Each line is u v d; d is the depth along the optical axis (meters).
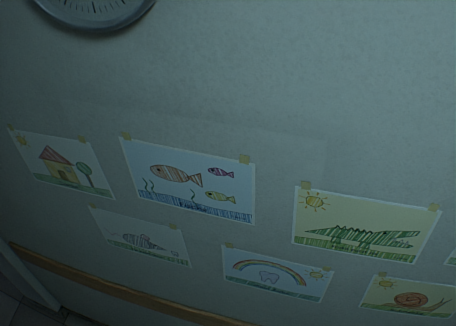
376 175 0.695
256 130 0.701
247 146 0.737
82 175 0.985
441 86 0.527
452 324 1.043
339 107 0.613
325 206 0.796
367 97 0.584
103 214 1.106
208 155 0.785
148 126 0.775
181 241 1.078
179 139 0.776
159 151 0.820
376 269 0.916
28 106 0.845
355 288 1.010
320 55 0.557
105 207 1.073
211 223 0.966
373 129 0.624
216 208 0.911
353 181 0.723
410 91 0.552
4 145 1.014
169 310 1.513
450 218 0.716
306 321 1.259
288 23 0.534
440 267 0.842
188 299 1.402
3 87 0.822
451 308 0.969
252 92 0.642
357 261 0.912
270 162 0.750
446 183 0.656
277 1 0.514
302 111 0.641
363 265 0.918
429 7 0.449
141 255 1.234
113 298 1.705
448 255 0.802
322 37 0.535
